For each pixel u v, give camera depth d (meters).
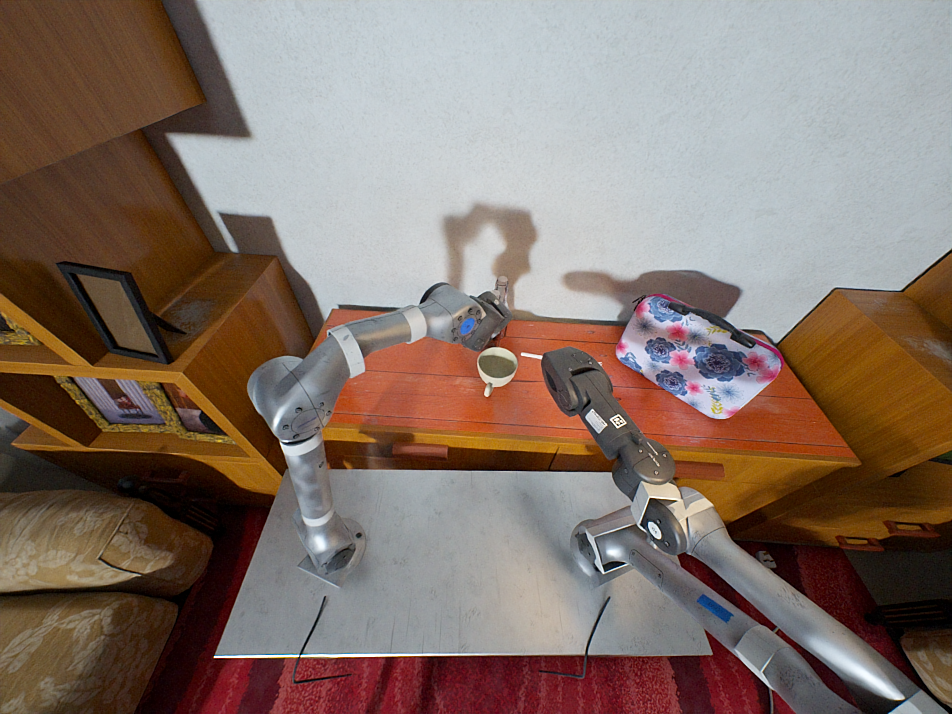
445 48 0.622
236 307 0.808
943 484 0.982
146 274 0.766
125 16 0.534
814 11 0.566
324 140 0.744
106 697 0.771
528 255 0.925
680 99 0.659
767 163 0.732
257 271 0.902
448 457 0.884
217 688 0.972
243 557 1.186
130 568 0.831
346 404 0.826
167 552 0.905
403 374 0.894
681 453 0.783
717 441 0.794
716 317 0.718
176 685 0.974
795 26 0.580
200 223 0.909
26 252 0.566
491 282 0.998
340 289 1.048
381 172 0.786
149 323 0.629
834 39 0.589
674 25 0.585
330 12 0.596
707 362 0.759
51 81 0.450
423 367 0.913
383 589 0.624
